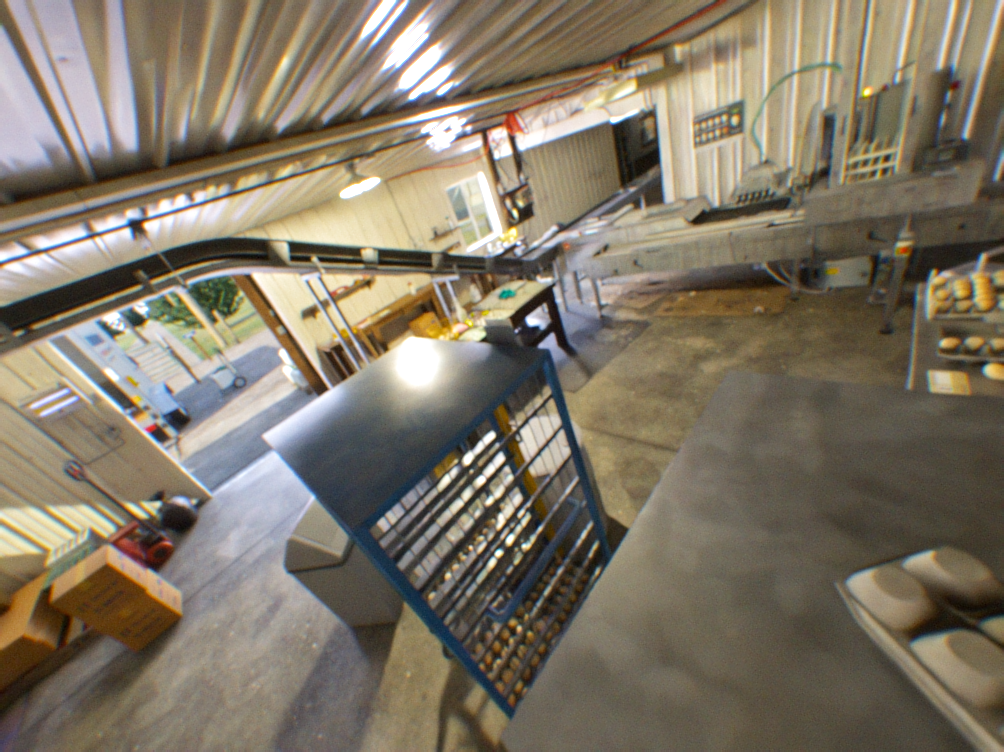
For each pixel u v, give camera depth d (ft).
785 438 1.623
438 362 3.810
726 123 12.791
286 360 20.320
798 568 1.204
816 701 0.949
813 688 0.970
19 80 2.343
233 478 14.400
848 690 0.946
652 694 1.073
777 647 1.062
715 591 1.233
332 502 2.424
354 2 2.991
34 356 10.381
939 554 0.931
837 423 1.593
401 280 17.961
